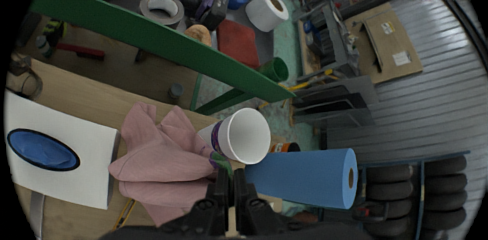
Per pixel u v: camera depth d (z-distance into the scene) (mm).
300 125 2329
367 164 1539
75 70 568
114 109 246
